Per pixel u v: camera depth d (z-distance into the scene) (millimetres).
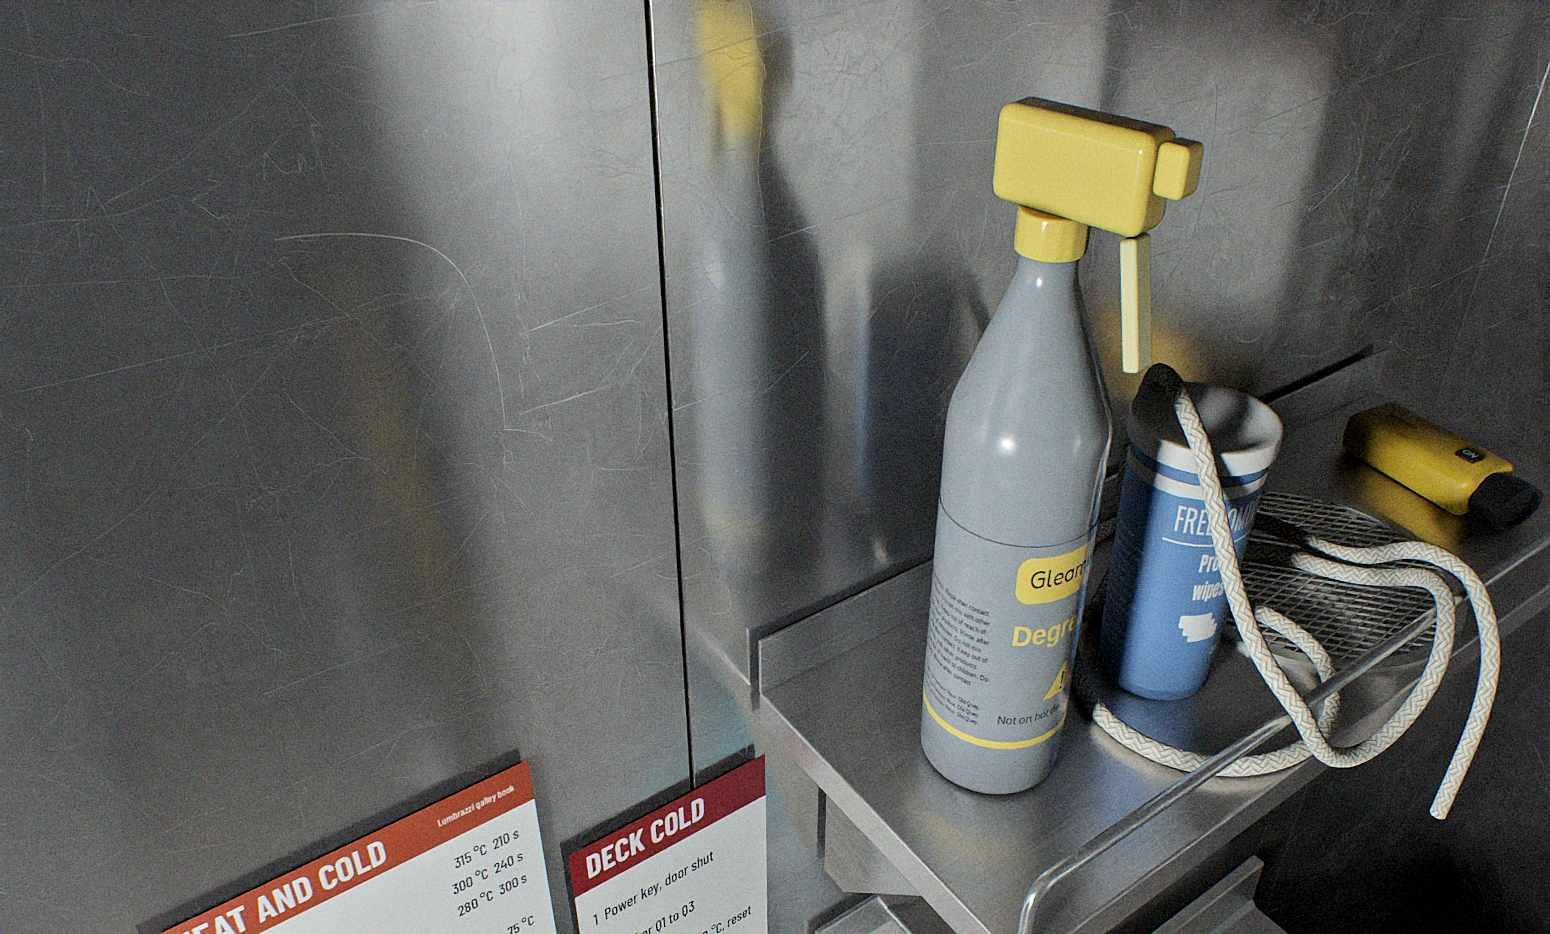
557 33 456
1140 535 638
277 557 486
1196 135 713
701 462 599
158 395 429
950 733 616
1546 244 1085
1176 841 598
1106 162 452
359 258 450
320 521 490
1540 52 917
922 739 651
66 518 429
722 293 559
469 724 587
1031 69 610
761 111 526
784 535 659
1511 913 1789
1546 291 1134
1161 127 446
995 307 677
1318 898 1609
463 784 602
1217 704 681
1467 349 1087
